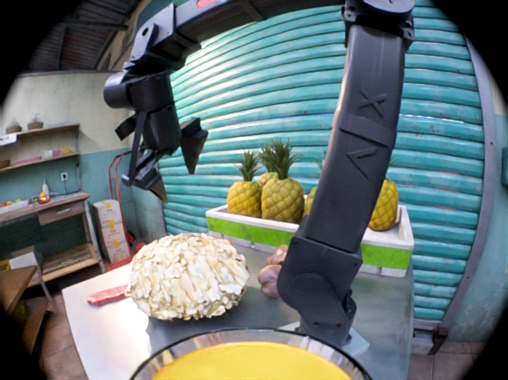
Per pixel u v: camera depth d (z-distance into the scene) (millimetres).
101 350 173
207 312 249
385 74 106
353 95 121
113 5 1623
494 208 443
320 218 152
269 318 278
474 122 420
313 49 762
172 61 206
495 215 441
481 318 472
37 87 992
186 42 180
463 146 483
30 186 1197
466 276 520
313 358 69
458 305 541
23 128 997
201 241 327
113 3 1580
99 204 1761
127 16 1918
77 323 206
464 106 434
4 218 674
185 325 260
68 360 569
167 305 230
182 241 310
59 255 1390
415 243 704
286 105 936
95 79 1596
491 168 396
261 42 900
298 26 758
